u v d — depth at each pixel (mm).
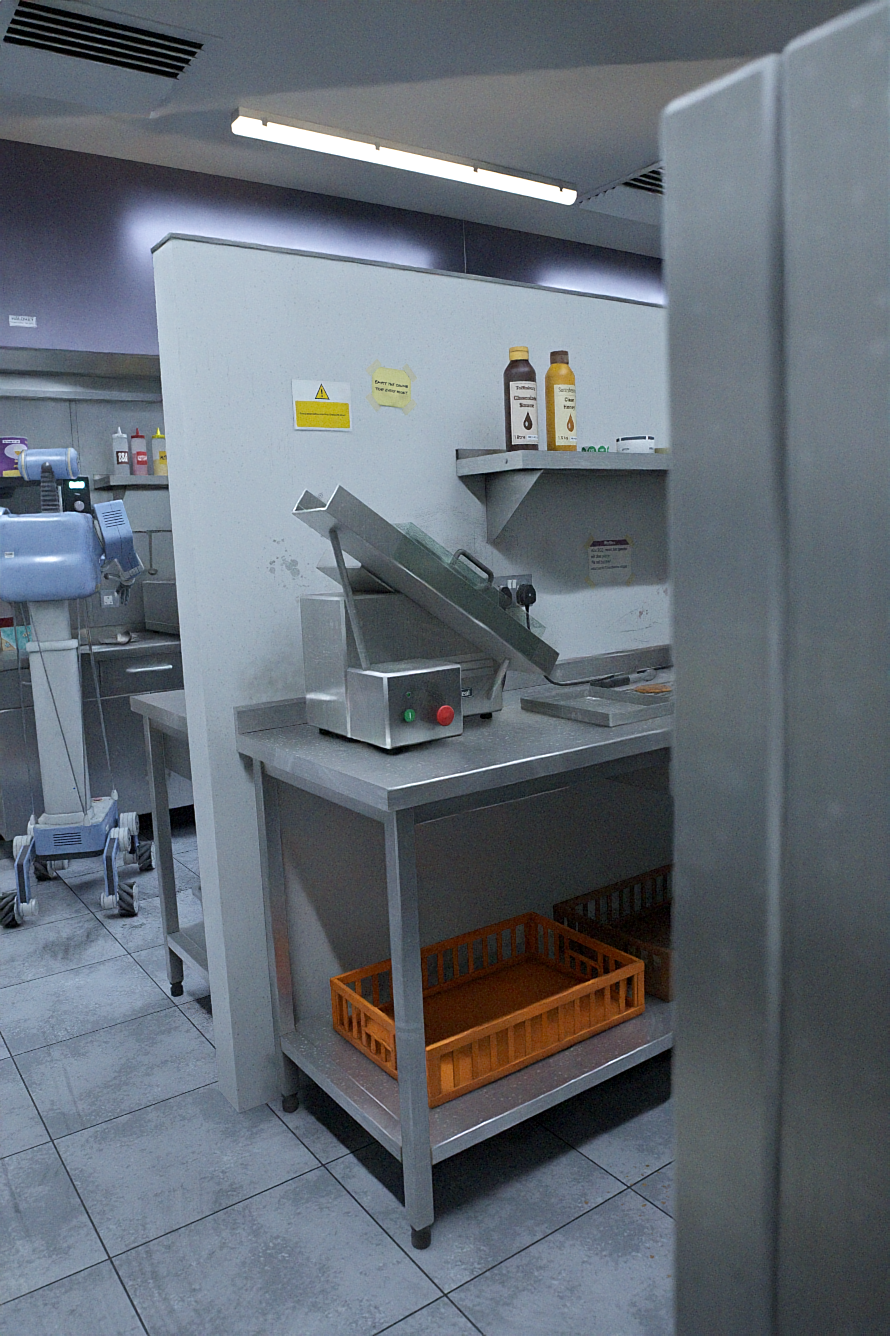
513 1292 1633
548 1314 1581
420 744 1915
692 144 277
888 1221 262
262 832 2108
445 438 2379
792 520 265
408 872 1652
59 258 3351
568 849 2741
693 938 312
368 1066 2019
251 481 2094
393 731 1809
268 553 2131
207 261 1994
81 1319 1601
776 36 2753
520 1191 1895
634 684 2536
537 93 3085
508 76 2959
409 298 2285
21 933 3304
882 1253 265
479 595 1914
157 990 2840
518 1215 1826
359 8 2529
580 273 4753
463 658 2072
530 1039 1990
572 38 2736
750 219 264
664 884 2783
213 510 2049
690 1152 324
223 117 3156
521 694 2455
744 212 265
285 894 2227
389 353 2266
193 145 3369
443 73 2922
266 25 2592
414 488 2339
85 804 3407
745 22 2670
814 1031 277
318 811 2259
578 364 2611
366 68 2868
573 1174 1939
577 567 2670
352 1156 2028
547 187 3841
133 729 4139
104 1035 2581
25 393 4336
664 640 2900
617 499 2737
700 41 2774
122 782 4130
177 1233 1809
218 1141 2096
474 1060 1906
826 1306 283
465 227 4334
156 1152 2063
